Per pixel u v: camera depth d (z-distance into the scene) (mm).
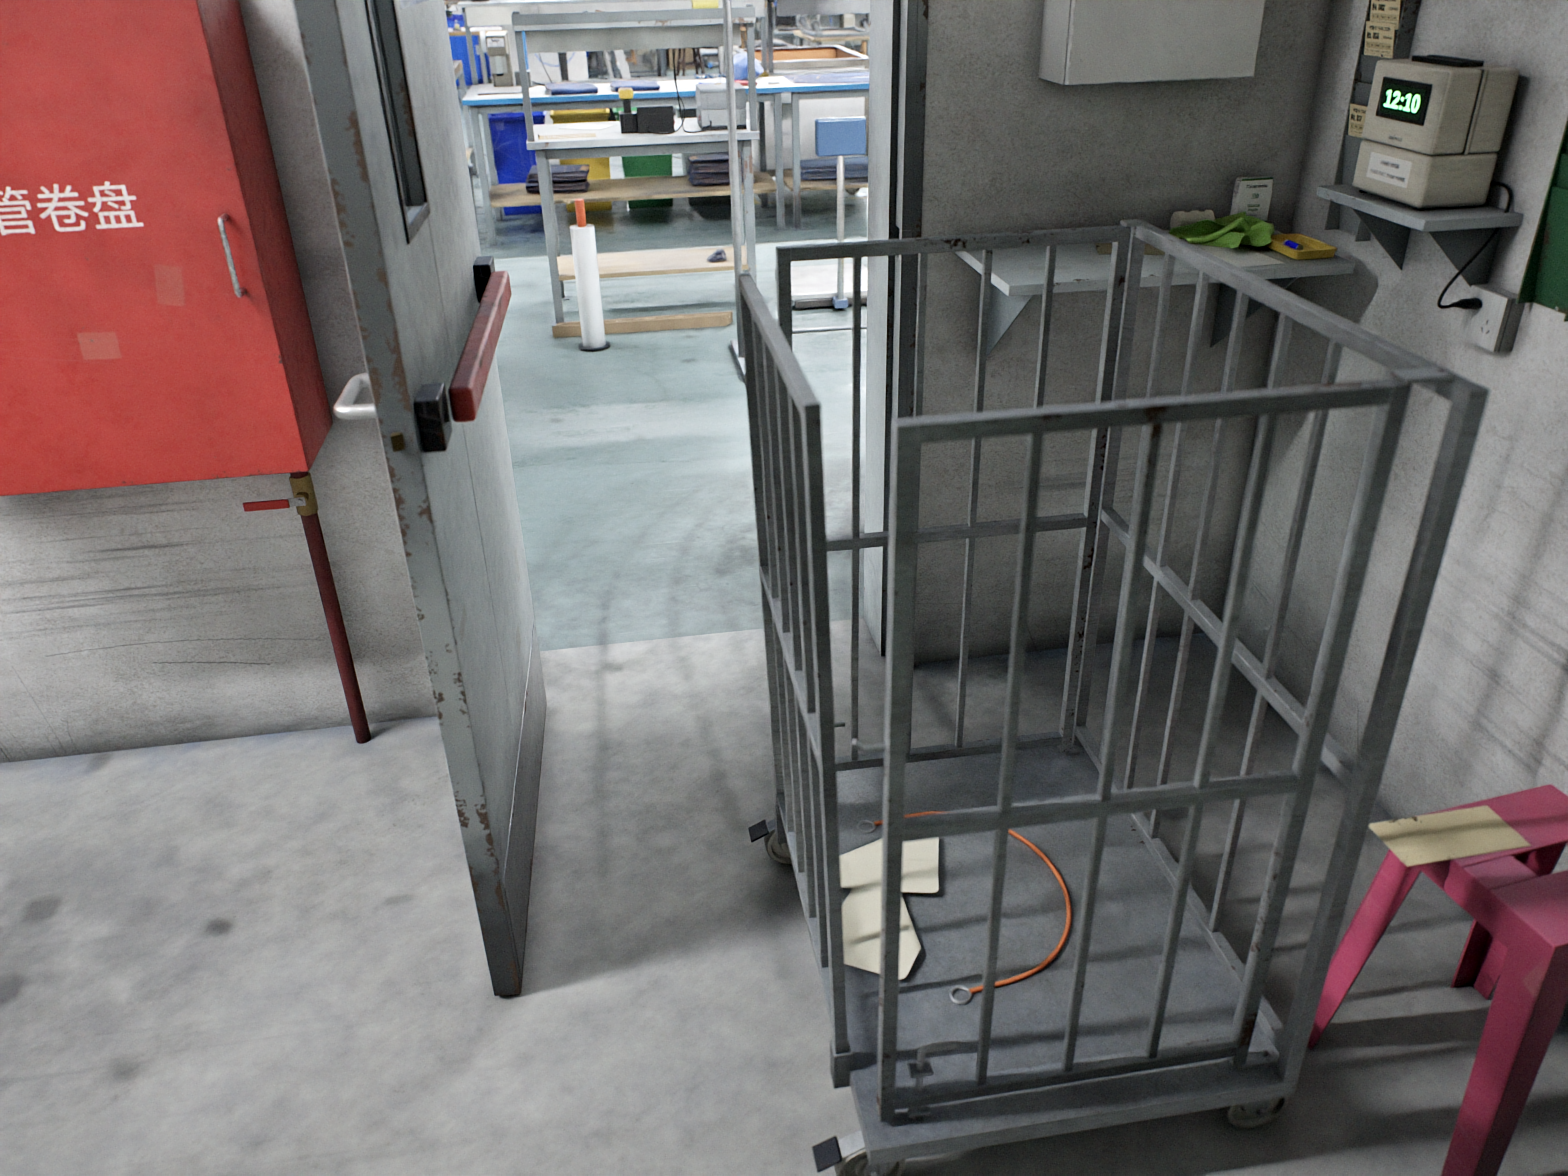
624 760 2536
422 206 1648
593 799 2423
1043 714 2651
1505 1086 1501
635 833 2328
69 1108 1802
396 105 1617
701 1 4908
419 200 1679
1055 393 2560
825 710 1348
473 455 1928
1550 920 1457
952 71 2208
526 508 3675
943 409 2535
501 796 1928
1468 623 2056
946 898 1933
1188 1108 1603
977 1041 1683
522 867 2093
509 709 2105
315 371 2236
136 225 1884
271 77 2033
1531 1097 1764
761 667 2847
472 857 1816
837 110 7662
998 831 1352
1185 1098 1594
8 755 2568
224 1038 1912
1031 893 1939
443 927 2117
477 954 2059
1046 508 2694
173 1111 1793
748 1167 1691
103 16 1743
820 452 1194
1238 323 1549
